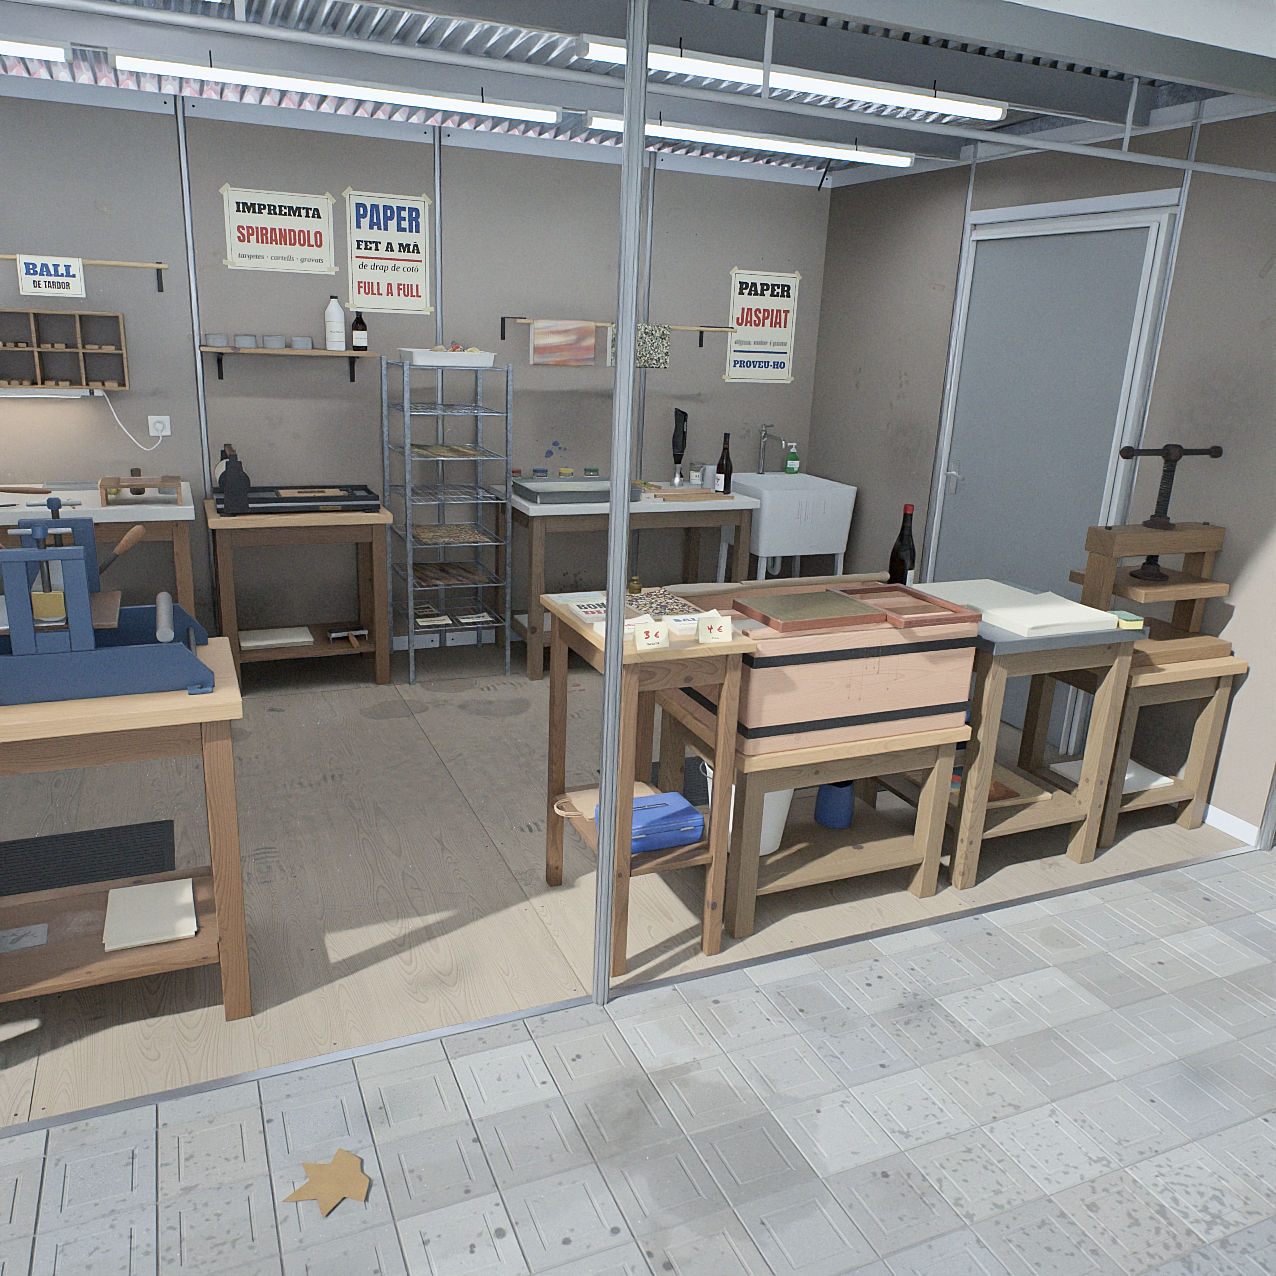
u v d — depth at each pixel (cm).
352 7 311.1
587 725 436.0
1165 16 241.5
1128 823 368.8
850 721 279.9
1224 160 346.1
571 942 282.8
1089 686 348.6
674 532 566.4
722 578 567.8
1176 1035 255.8
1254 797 354.1
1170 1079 240.6
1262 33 254.2
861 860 304.9
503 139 474.5
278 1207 195.1
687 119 405.1
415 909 295.1
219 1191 198.1
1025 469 437.0
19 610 210.5
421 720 433.3
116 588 462.9
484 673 494.3
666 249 519.9
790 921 297.6
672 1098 227.3
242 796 358.7
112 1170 201.7
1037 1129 223.1
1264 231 335.6
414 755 398.5
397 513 503.4
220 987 257.4
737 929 287.1
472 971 268.3
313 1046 238.3
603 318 517.0
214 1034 240.7
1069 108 355.8
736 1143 215.5
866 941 289.6
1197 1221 201.4
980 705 303.4
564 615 271.6
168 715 217.6
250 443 468.1
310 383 471.1
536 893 306.2
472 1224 193.4
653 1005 258.2
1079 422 409.3
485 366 455.2
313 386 472.0
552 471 528.8
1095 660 315.3
